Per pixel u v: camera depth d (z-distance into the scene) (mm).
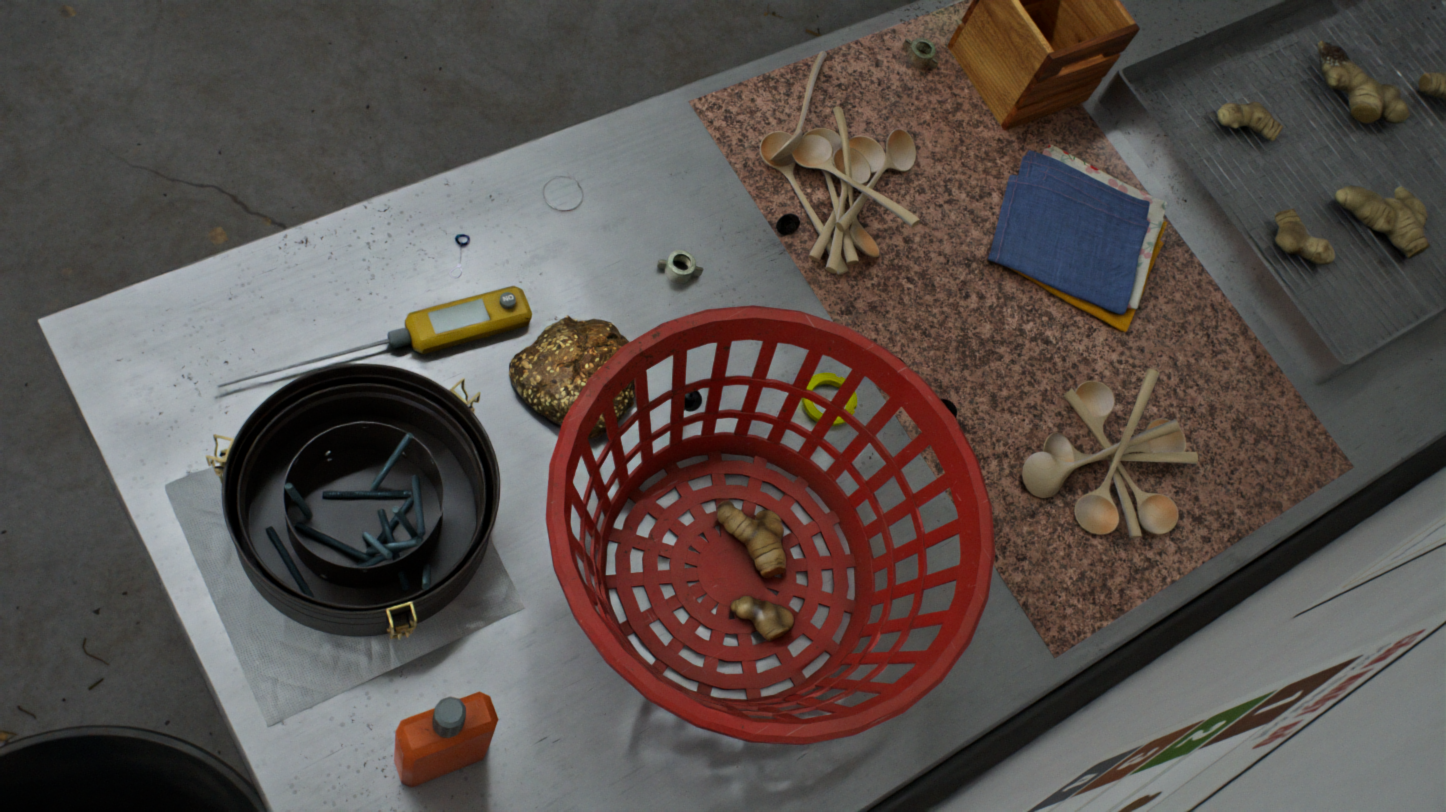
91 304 1189
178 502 1135
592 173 1362
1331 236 1549
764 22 2606
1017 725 1758
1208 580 1331
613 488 1229
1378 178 1610
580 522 1111
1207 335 1454
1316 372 1448
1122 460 1342
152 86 2250
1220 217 1474
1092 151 1524
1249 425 1418
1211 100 1594
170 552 1118
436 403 1177
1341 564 1082
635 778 1128
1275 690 605
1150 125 1505
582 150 1370
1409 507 1241
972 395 1356
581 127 1382
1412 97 1677
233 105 2270
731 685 1175
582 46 2484
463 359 1247
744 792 1144
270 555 1133
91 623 1887
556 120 2405
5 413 1978
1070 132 1528
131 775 1503
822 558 1244
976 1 1467
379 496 1170
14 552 1902
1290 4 1649
